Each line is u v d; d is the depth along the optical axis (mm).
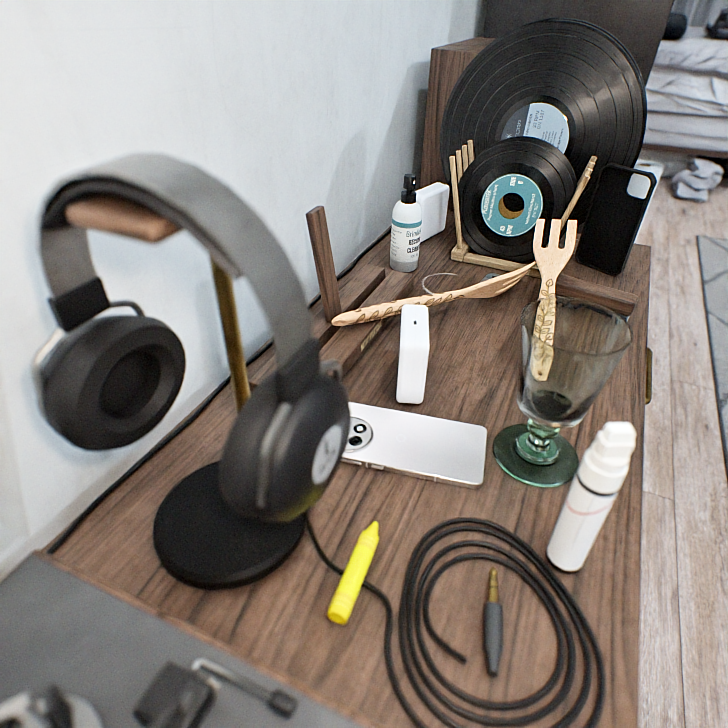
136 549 406
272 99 609
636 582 396
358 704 326
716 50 2960
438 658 348
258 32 558
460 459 477
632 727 322
